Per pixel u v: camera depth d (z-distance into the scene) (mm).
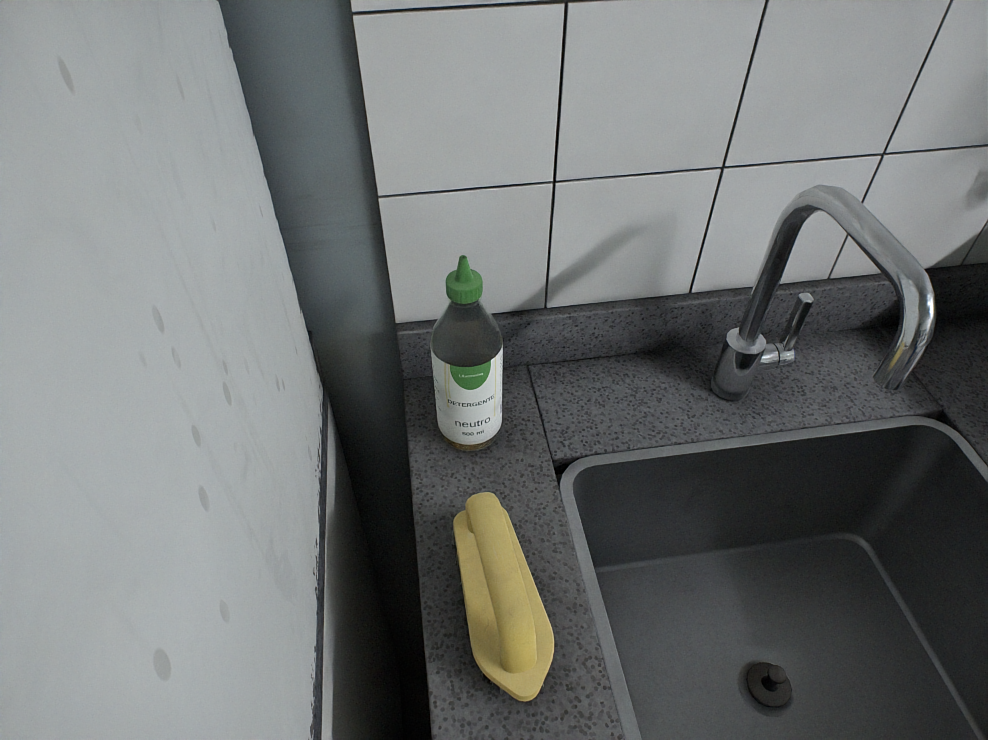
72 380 211
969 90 609
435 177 592
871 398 725
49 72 218
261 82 523
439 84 535
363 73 520
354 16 491
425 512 631
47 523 189
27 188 198
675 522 776
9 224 187
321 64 520
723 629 774
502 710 511
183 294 322
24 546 177
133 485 245
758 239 696
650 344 766
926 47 573
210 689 299
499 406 654
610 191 628
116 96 269
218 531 334
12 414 178
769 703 707
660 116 582
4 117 190
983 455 672
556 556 599
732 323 762
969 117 629
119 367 245
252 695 360
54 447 197
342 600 705
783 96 586
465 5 500
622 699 517
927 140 640
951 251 749
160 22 332
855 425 702
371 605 968
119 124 269
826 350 776
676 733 699
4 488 172
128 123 278
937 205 699
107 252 245
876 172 658
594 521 747
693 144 606
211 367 352
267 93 530
